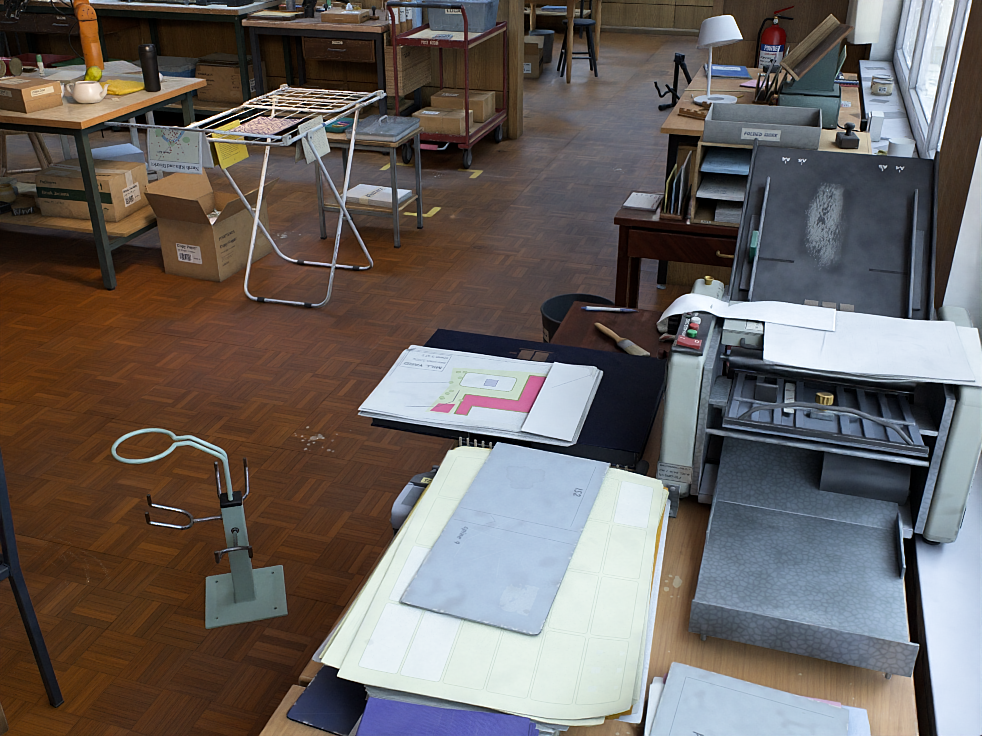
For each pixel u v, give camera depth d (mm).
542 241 4843
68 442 3166
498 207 5320
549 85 8227
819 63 3867
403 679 1168
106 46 7287
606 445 1725
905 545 2159
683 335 1540
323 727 1208
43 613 2445
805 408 1446
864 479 1531
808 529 1497
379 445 3150
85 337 3866
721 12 5895
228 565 2612
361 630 1232
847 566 1418
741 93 4531
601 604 1276
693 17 10471
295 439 3183
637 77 8531
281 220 5129
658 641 1345
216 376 3573
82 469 3026
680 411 1538
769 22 5851
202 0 6224
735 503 1557
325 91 4383
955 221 1893
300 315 4053
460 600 1276
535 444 1768
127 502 2870
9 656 2313
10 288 4311
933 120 3330
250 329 3932
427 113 6002
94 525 2770
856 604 1345
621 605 1274
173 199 4193
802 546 1459
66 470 3021
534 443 1767
